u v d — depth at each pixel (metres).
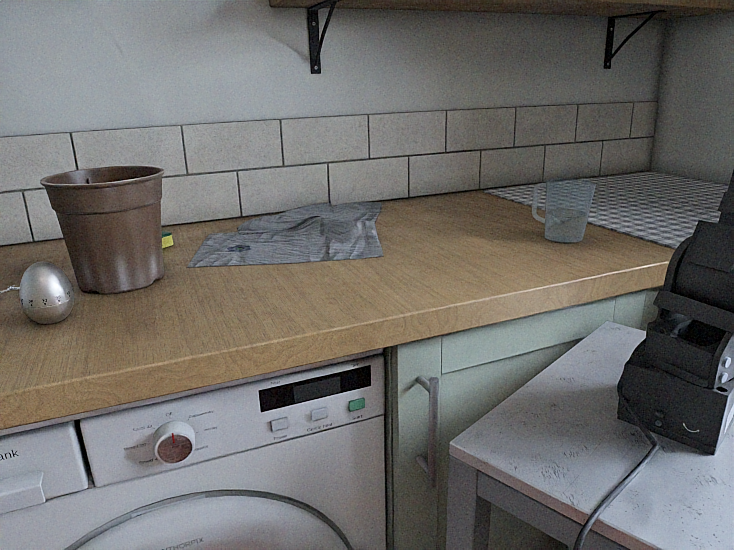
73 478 0.611
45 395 0.530
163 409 0.629
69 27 0.958
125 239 0.739
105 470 0.623
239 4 1.055
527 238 0.963
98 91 1.006
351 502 0.788
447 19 1.228
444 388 0.760
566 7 1.190
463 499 0.558
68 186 0.687
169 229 1.095
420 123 1.267
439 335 0.698
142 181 0.727
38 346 0.609
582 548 0.469
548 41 1.345
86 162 1.025
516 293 0.726
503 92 1.339
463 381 0.770
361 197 1.265
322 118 1.175
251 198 1.168
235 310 0.693
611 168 1.534
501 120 1.349
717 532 0.427
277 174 1.174
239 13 1.060
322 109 1.179
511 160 1.395
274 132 1.145
